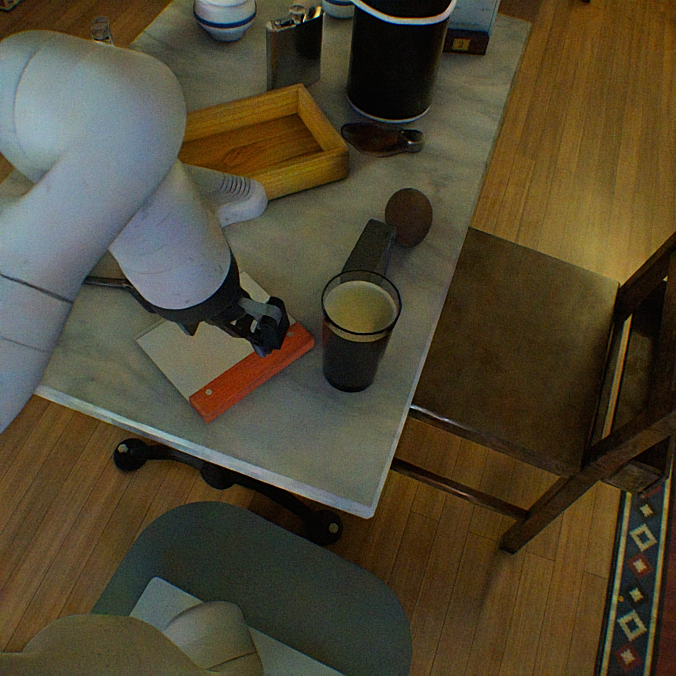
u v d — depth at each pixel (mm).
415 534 1363
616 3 2591
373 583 1014
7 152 326
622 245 1848
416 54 859
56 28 2206
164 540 1024
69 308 326
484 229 1836
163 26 1047
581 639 1270
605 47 2397
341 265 805
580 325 1110
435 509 1395
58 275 306
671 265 1002
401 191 805
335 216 847
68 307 324
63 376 696
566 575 1338
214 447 667
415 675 1216
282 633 964
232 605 685
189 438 670
